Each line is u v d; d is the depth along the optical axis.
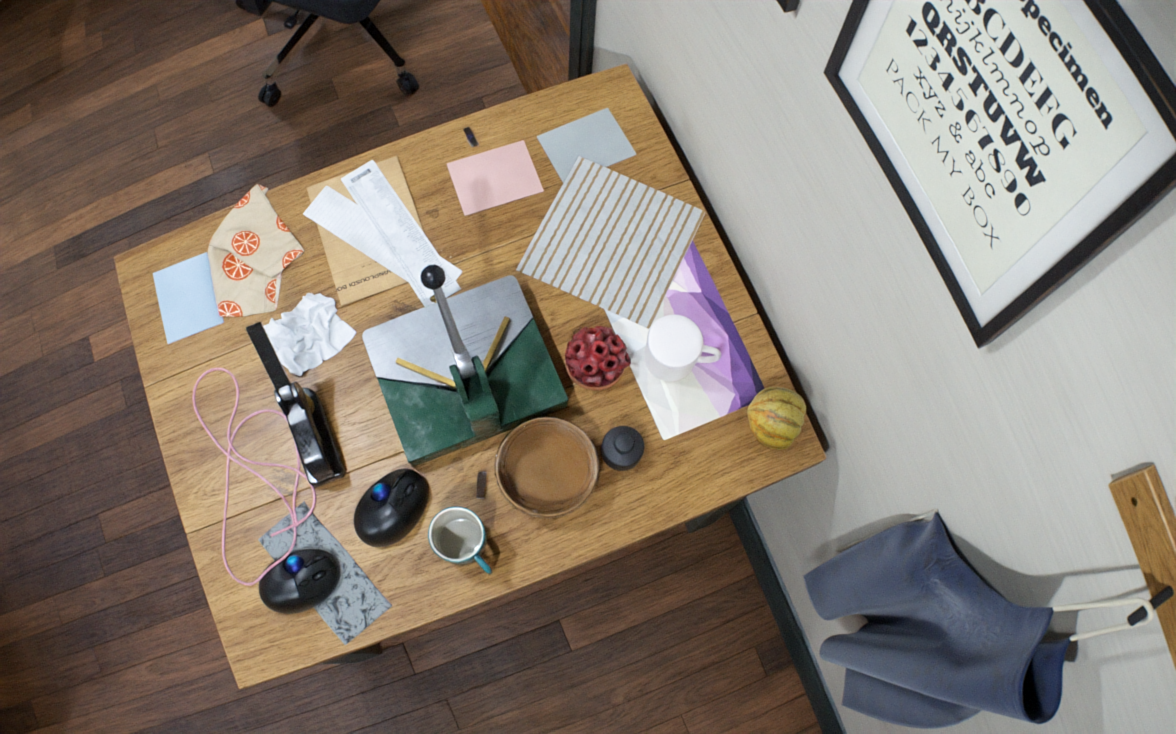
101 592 2.288
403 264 1.589
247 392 1.533
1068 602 0.947
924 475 1.235
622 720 2.214
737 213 1.572
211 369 1.540
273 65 2.593
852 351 1.331
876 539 1.373
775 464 1.500
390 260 1.592
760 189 1.433
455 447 1.479
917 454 1.235
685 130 1.652
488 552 1.462
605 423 1.519
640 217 1.617
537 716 2.217
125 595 2.288
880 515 1.440
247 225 1.610
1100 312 0.745
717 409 1.524
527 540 1.467
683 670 2.248
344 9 2.249
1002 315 0.884
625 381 1.538
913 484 1.280
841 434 1.488
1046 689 0.886
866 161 1.076
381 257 1.593
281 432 1.514
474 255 1.601
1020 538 1.022
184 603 2.286
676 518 1.476
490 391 1.372
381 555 1.459
